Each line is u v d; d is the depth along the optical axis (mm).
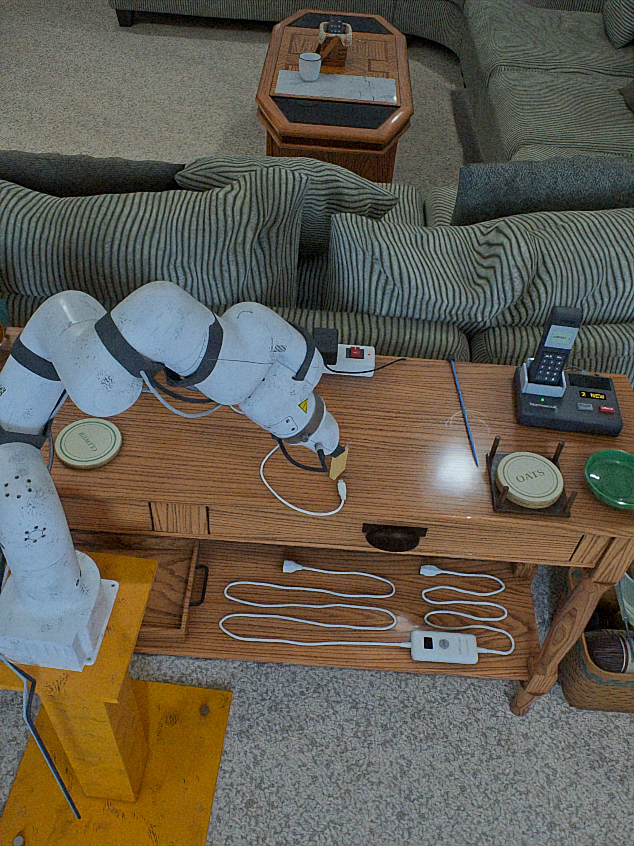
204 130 3488
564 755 1576
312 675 1667
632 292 1490
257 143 3428
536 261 1484
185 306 775
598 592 1260
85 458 1115
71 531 1643
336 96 2851
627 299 1500
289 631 1552
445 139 3576
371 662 1515
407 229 1531
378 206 1755
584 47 3217
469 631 1577
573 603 1313
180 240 1376
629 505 1088
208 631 1540
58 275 1396
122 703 1250
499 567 1693
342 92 2881
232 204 1383
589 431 1219
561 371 1213
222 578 1630
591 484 1111
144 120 3524
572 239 1512
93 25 4348
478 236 1589
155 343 767
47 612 966
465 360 1455
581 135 2612
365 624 1574
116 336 758
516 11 3500
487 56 3159
